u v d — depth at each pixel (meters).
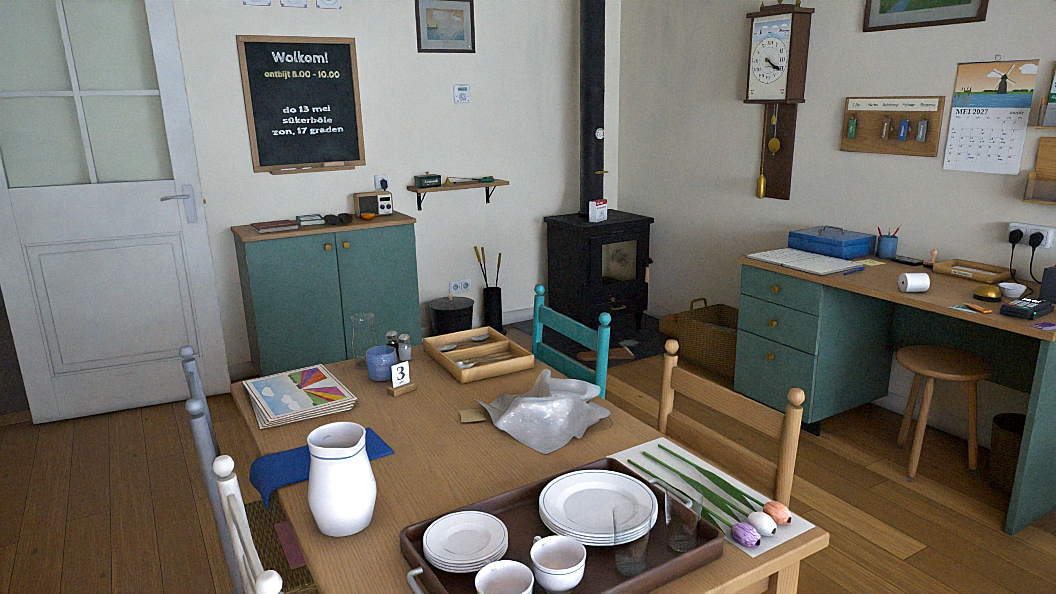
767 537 1.215
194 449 3.119
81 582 2.278
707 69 4.032
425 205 4.222
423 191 4.015
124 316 3.409
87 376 3.412
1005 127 2.744
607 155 4.822
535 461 1.479
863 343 3.137
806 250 3.271
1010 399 2.893
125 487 2.827
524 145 4.473
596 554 1.167
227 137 3.586
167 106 3.257
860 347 3.132
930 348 2.850
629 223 4.266
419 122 4.084
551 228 4.445
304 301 3.629
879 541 2.401
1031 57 2.639
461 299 4.255
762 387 3.262
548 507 1.241
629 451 1.512
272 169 3.713
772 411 1.433
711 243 4.222
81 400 3.428
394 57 3.924
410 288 3.917
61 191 3.182
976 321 2.373
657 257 4.675
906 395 3.286
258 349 3.586
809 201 3.576
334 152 3.864
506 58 4.272
